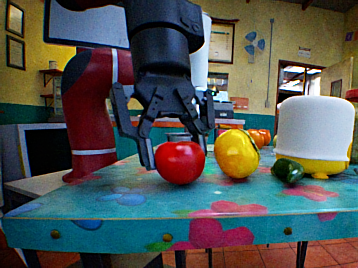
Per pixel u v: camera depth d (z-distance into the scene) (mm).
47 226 150
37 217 148
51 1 403
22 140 1072
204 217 179
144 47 211
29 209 156
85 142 535
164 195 221
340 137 328
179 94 248
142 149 230
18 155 1089
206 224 180
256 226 191
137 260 745
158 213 174
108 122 584
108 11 503
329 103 312
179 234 177
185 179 242
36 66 1937
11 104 1666
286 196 241
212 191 245
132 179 278
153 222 170
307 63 3426
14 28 1513
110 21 515
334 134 323
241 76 3302
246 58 3235
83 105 492
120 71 485
